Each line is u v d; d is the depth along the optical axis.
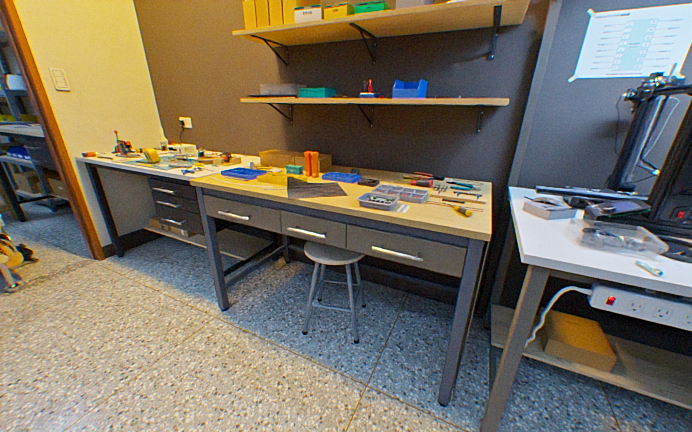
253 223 1.206
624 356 1.107
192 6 1.743
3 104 3.094
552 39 1.068
